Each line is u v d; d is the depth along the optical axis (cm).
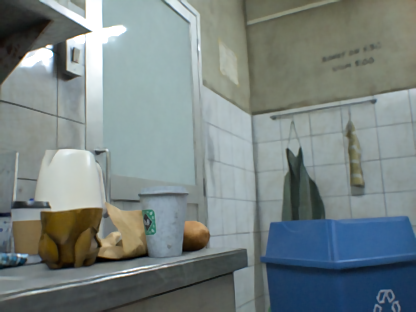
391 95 256.3
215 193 225.7
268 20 298.3
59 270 56.9
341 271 153.8
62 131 129.6
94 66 147.2
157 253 72.3
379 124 257.3
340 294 152.8
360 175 249.6
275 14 294.8
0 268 63.3
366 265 157.3
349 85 268.0
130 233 72.7
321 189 267.8
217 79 245.7
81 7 144.0
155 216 72.4
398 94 254.6
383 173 252.9
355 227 162.9
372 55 264.0
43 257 60.7
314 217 266.2
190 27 222.0
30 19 101.5
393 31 260.1
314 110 272.4
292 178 275.4
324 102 273.6
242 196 261.6
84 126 138.7
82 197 90.5
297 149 277.8
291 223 181.3
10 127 112.7
